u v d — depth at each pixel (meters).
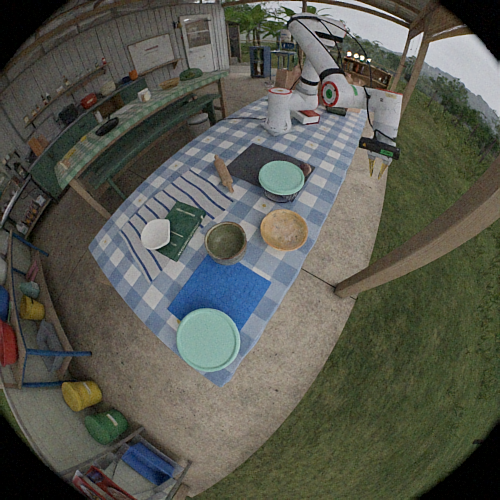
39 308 0.822
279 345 1.064
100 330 1.074
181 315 0.471
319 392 0.893
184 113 1.656
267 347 1.061
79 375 0.842
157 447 0.639
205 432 0.765
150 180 0.722
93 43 0.800
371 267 0.785
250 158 0.740
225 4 1.708
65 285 1.241
